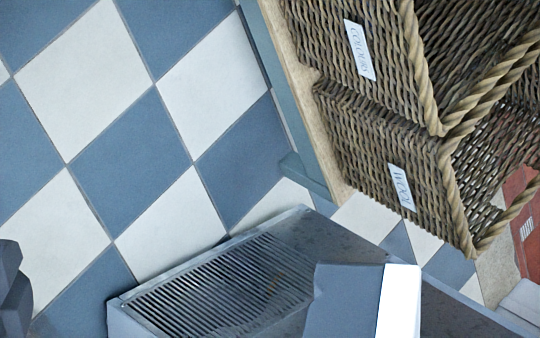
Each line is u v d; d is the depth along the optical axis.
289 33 1.902
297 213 2.295
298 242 2.210
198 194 2.130
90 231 1.974
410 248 2.722
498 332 1.995
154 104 1.965
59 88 1.809
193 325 1.990
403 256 2.714
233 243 2.200
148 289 2.073
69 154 1.875
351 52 1.789
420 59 1.652
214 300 2.073
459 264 2.916
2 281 0.174
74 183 1.907
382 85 1.788
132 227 2.042
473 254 1.982
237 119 2.128
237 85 2.091
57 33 1.766
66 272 1.972
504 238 3.031
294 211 2.299
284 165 2.247
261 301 2.051
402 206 2.044
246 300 2.082
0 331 0.174
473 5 1.937
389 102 1.812
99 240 1.997
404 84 1.728
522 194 2.045
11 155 1.793
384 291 0.160
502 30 1.937
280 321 2.007
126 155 1.965
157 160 2.022
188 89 2.008
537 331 3.071
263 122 2.181
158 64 1.937
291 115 2.066
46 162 1.848
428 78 1.692
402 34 1.643
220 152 2.129
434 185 1.893
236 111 2.116
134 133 1.958
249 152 2.185
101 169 1.937
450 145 1.804
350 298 0.160
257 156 2.206
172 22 1.923
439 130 1.757
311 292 2.169
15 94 1.754
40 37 1.747
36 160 1.832
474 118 1.819
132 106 1.932
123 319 2.019
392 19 1.635
